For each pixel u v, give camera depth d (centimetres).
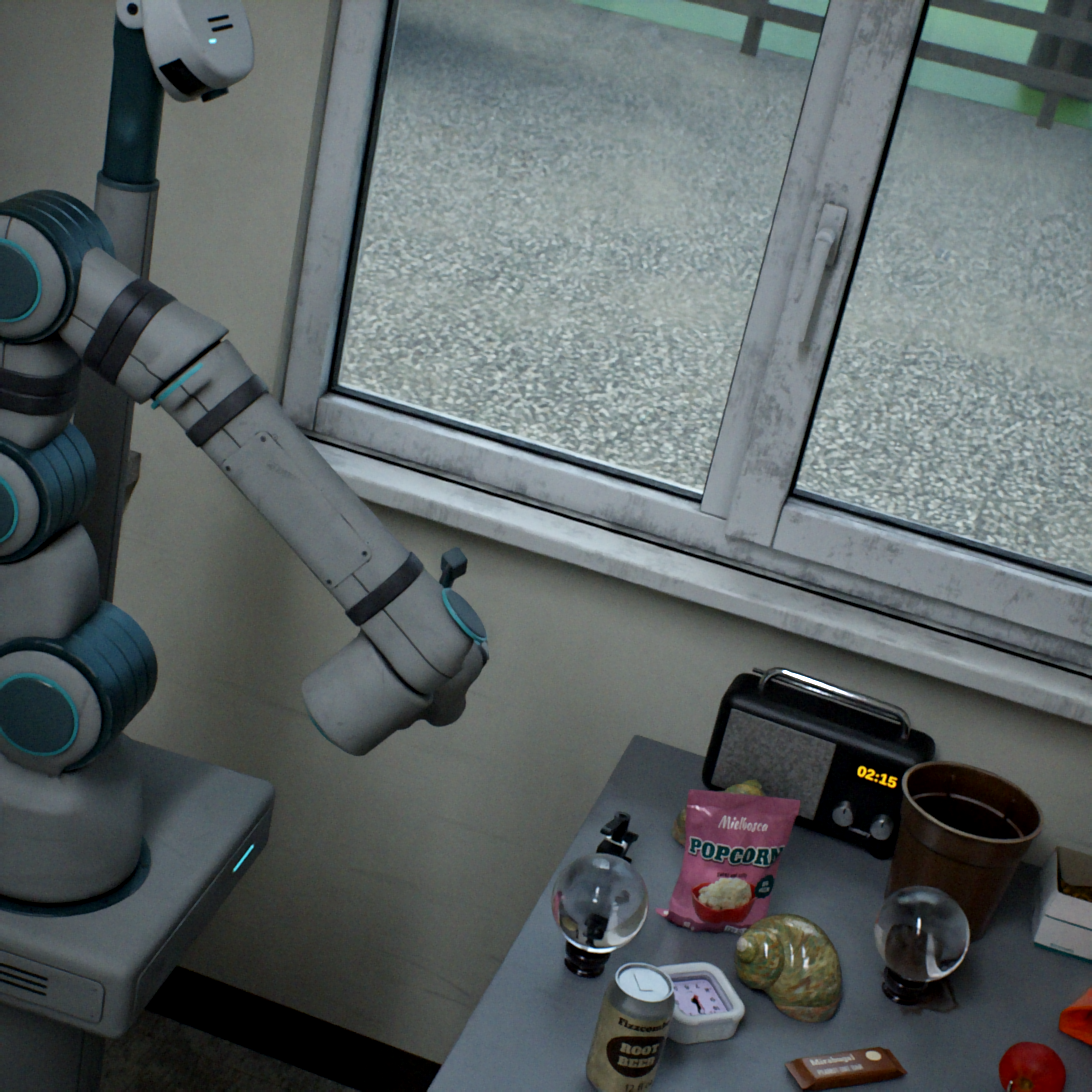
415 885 250.0
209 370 132.9
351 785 247.4
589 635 228.7
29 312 131.4
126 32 145.3
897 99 199.1
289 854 254.6
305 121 216.2
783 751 212.0
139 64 146.0
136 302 132.5
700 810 188.4
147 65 146.0
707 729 228.3
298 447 135.6
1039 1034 188.6
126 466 162.2
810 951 182.9
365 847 250.3
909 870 199.4
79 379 139.5
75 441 143.3
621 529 224.3
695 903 191.5
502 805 241.3
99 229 136.0
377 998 258.8
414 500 221.7
